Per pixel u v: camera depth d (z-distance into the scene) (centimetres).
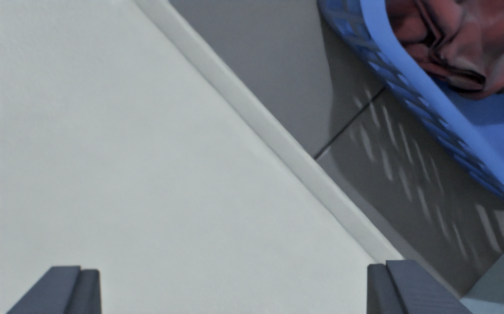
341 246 25.3
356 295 25.6
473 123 121.6
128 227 23.5
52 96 22.4
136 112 23.1
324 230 25.0
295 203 24.7
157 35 23.0
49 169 22.7
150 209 23.6
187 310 24.3
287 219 24.7
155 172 23.5
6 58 22.0
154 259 23.8
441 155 121.6
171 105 23.3
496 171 96.9
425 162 121.1
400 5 111.0
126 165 23.2
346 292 25.5
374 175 119.3
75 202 23.0
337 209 27.9
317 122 116.0
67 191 22.9
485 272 126.1
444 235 123.5
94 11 22.4
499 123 122.7
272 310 25.0
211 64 26.1
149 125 23.2
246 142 24.1
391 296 12.7
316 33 114.2
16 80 22.1
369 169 119.0
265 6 111.8
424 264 123.3
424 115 110.8
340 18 114.2
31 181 22.6
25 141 22.4
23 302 12.1
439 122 106.7
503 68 114.5
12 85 22.1
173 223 23.8
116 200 23.3
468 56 114.4
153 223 23.7
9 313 11.8
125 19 22.7
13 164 22.4
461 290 125.5
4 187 22.4
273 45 112.9
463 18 113.8
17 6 21.8
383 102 118.1
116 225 23.4
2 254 22.6
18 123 22.3
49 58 22.3
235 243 24.4
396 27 112.0
